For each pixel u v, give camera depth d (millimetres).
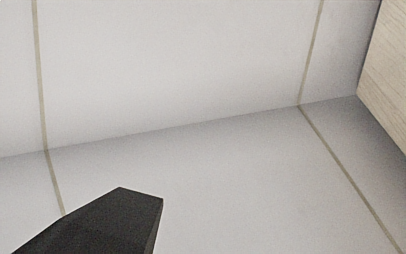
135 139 474
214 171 457
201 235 414
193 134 484
